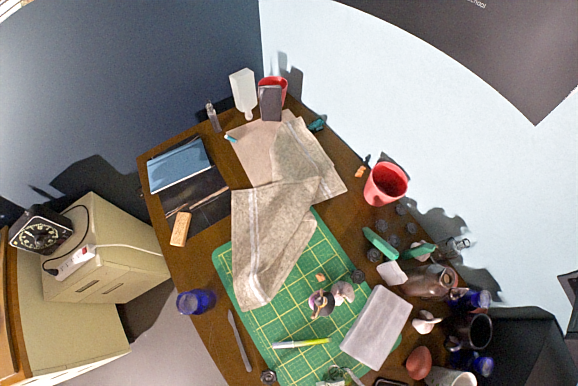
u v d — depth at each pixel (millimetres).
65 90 422
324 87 593
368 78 435
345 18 381
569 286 162
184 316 990
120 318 942
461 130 303
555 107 140
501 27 156
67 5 268
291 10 500
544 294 218
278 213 506
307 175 575
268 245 468
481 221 336
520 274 271
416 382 314
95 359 545
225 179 580
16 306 341
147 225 1143
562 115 136
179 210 531
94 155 651
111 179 788
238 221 515
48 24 264
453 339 317
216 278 448
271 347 373
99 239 631
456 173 354
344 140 654
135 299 1012
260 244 478
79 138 561
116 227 794
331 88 569
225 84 815
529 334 220
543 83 143
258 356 364
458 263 438
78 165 624
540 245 220
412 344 362
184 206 537
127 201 949
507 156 241
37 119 402
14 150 387
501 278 321
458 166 343
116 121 626
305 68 617
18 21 196
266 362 356
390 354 356
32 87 335
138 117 678
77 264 537
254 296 420
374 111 478
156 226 507
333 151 630
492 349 278
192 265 461
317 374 342
